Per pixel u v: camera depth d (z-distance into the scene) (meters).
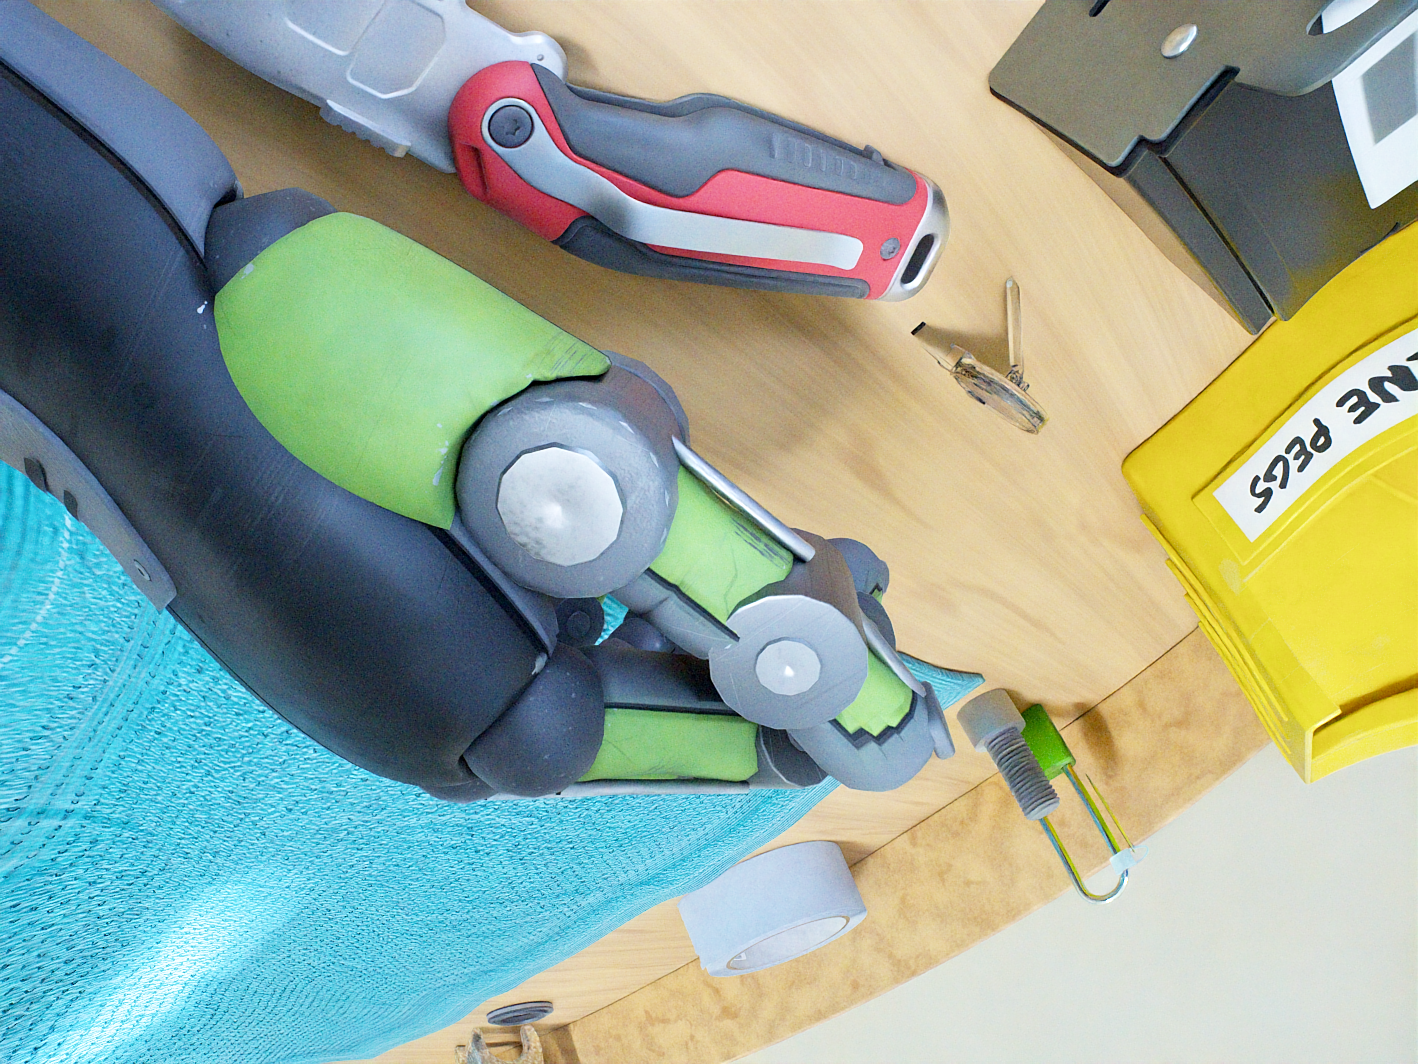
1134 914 0.452
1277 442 0.246
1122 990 0.436
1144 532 0.342
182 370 0.068
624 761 0.095
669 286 0.178
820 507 0.254
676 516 0.085
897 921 0.531
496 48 0.119
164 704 0.215
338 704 0.082
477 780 0.104
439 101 0.122
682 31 0.138
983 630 0.357
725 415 0.211
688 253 0.150
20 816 0.229
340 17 0.105
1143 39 0.129
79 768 0.222
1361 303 0.242
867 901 0.551
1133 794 0.456
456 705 0.082
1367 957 0.378
